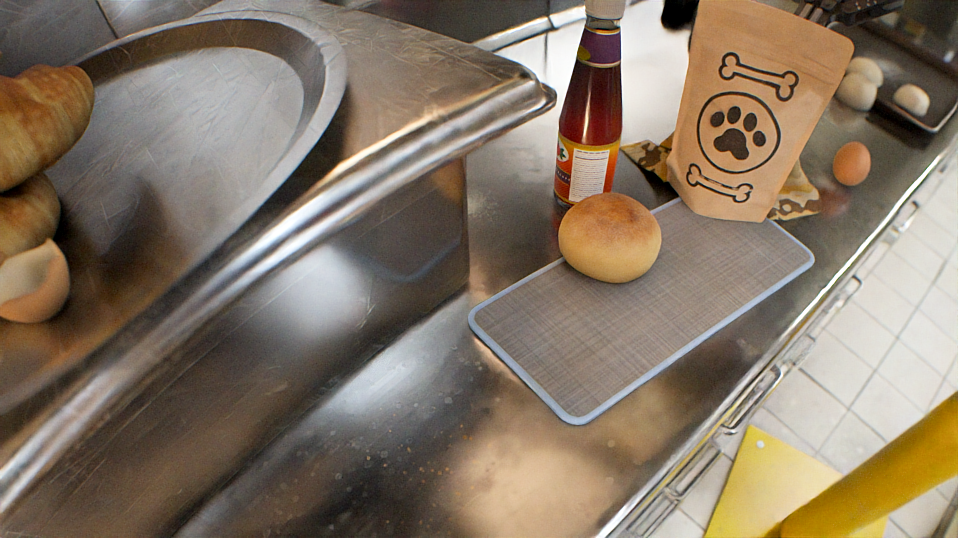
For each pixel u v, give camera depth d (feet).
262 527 1.263
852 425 4.658
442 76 0.827
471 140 0.841
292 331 1.090
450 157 0.818
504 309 1.432
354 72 0.844
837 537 3.671
